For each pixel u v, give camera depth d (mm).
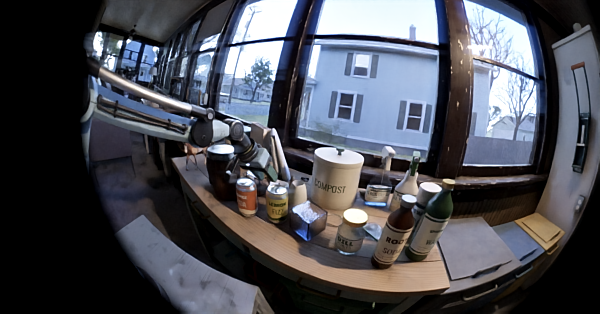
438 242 372
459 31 678
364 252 280
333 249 283
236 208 333
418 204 329
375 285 165
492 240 259
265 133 661
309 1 918
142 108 80
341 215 450
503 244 202
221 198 337
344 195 484
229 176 261
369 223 416
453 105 676
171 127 130
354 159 541
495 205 528
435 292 114
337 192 477
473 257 222
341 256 260
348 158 544
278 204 335
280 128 893
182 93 1383
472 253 245
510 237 252
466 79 662
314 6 950
